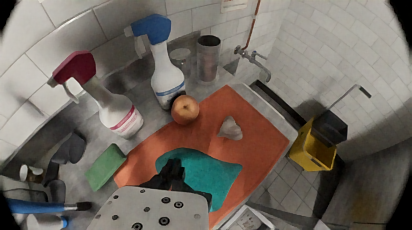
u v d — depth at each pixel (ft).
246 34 2.391
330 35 2.222
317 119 3.287
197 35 1.566
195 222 0.272
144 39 1.222
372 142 2.250
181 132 1.197
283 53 3.657
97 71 1.084
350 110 2.640
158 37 0.734
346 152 3.205
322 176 3.518
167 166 0.558
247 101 1.403
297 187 3.420
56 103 0.914
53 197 0.768
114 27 0.925
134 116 1.065
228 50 2.405
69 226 0.677
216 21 1.675
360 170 2.415
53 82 0.439
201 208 0.321
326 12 1.978
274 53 3.924
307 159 3.055
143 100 1.390
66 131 1.104
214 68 1.335
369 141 2.337
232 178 0.705
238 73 3.499
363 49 1.701
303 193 3.302
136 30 0.623
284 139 1.187
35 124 0.806
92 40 0.861
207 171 0.682
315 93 3.444
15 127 0.617
